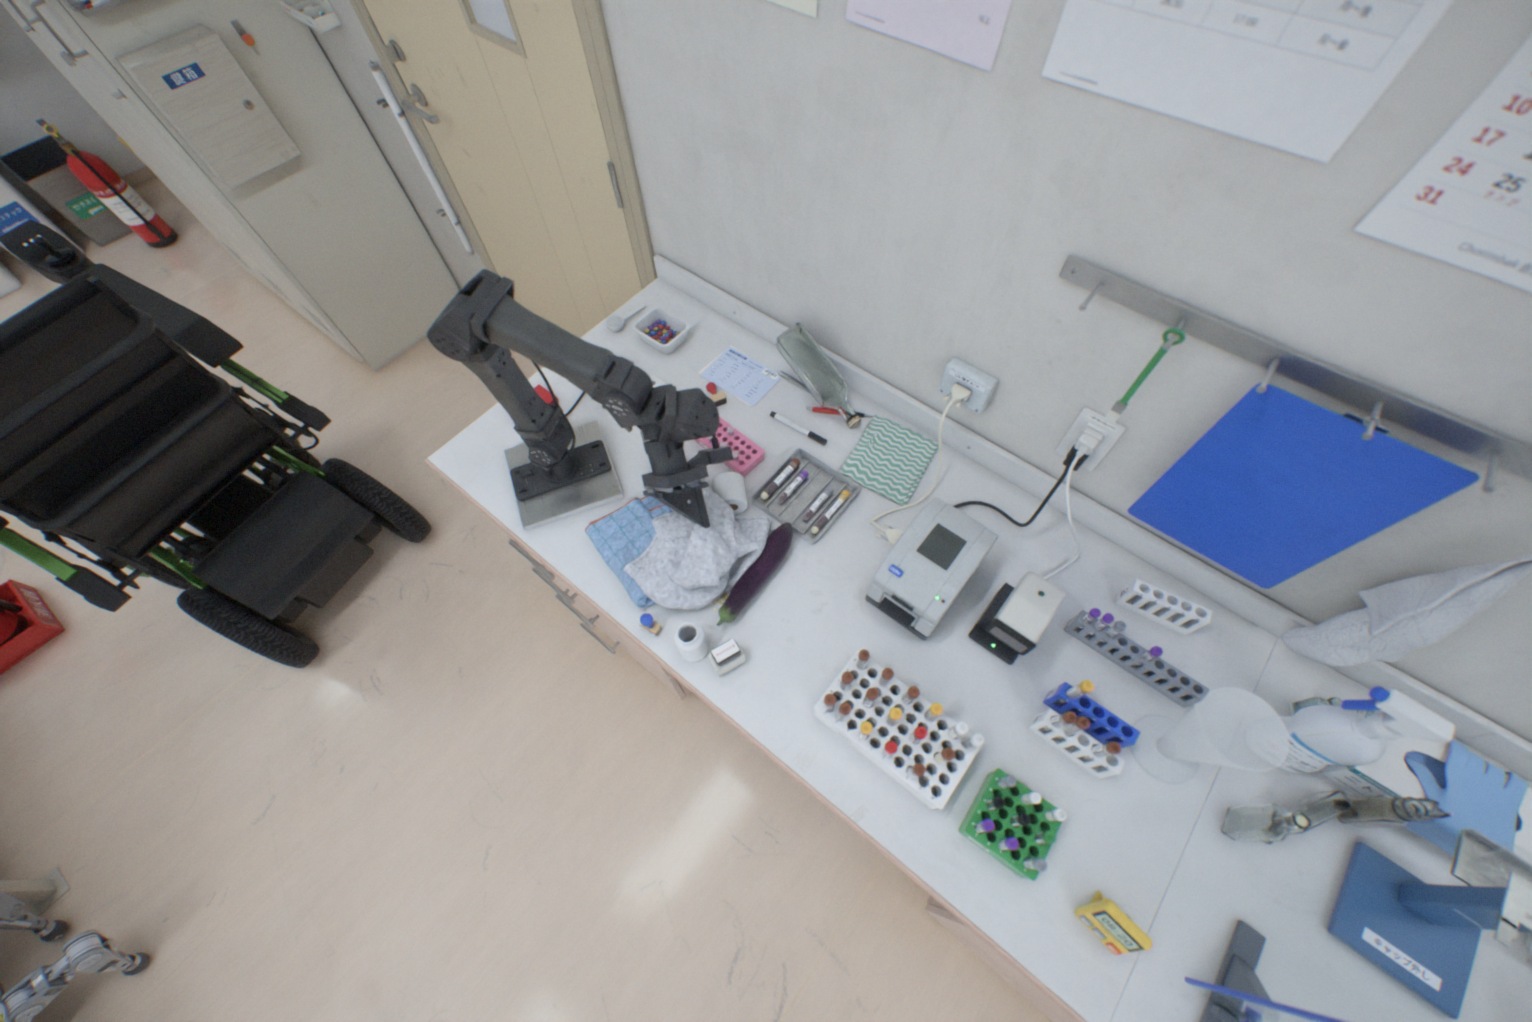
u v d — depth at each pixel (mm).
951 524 987
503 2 1170
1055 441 1066
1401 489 716
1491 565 715
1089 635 1014
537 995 1505
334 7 1623
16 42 2612
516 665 1904
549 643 1936
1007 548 1120
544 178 1521
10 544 1395
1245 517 872
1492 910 726
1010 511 1157
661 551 1082
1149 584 1009
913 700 939
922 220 928
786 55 882
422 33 1423
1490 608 797
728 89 989
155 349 1340
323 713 1848
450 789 1736
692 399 875
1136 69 639
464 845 1667
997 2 676
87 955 1364
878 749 907
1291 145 604
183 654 1948
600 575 1115
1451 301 613
